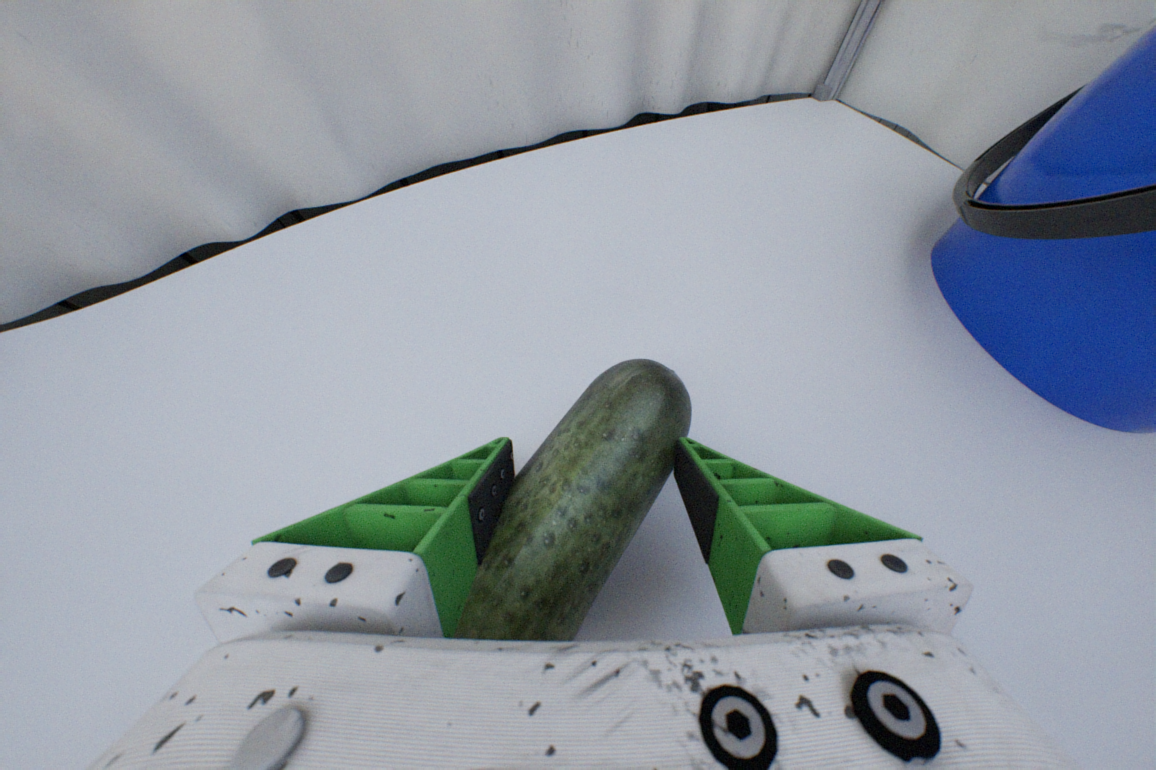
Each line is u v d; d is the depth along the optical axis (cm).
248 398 17.0
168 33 15.2
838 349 19.6
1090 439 16.8
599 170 29.1
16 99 14.9
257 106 19.1
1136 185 12.1
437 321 19.9
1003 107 28.7
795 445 16.5
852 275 23.1
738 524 7.0
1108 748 10.3
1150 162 11.7
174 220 21.7
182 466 14.9
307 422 16.4
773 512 7.3
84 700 10.3
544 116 30.1
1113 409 15.9
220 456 15.3
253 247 23.6
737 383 18.2
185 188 19.6
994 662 11.6
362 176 25.7
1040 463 16.0
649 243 24.0
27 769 9.6
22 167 16.0
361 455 15.7
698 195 27.4
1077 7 23.0
